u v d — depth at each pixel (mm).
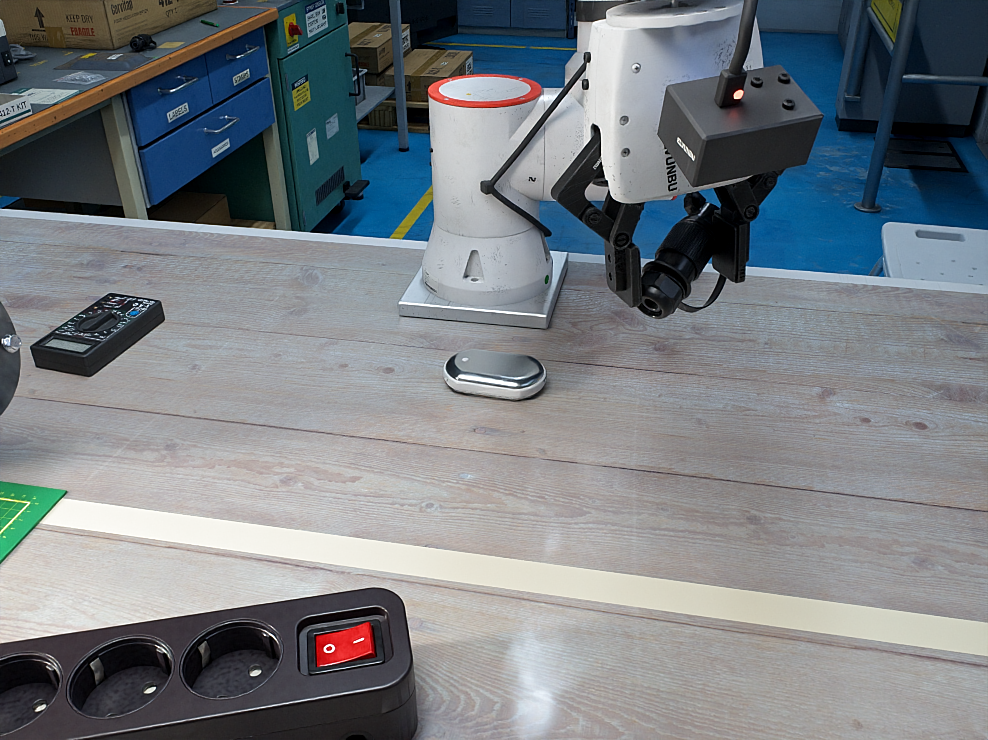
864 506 728
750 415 837
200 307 1027
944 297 1031
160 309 990
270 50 2779
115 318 963
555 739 550
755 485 752
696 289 1053
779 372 899
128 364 924
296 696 507
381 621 563
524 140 904
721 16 478
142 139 2164
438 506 733
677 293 571
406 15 5541
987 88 4184
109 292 1061
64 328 940
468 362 877
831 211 3545
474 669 595
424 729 557
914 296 1034
